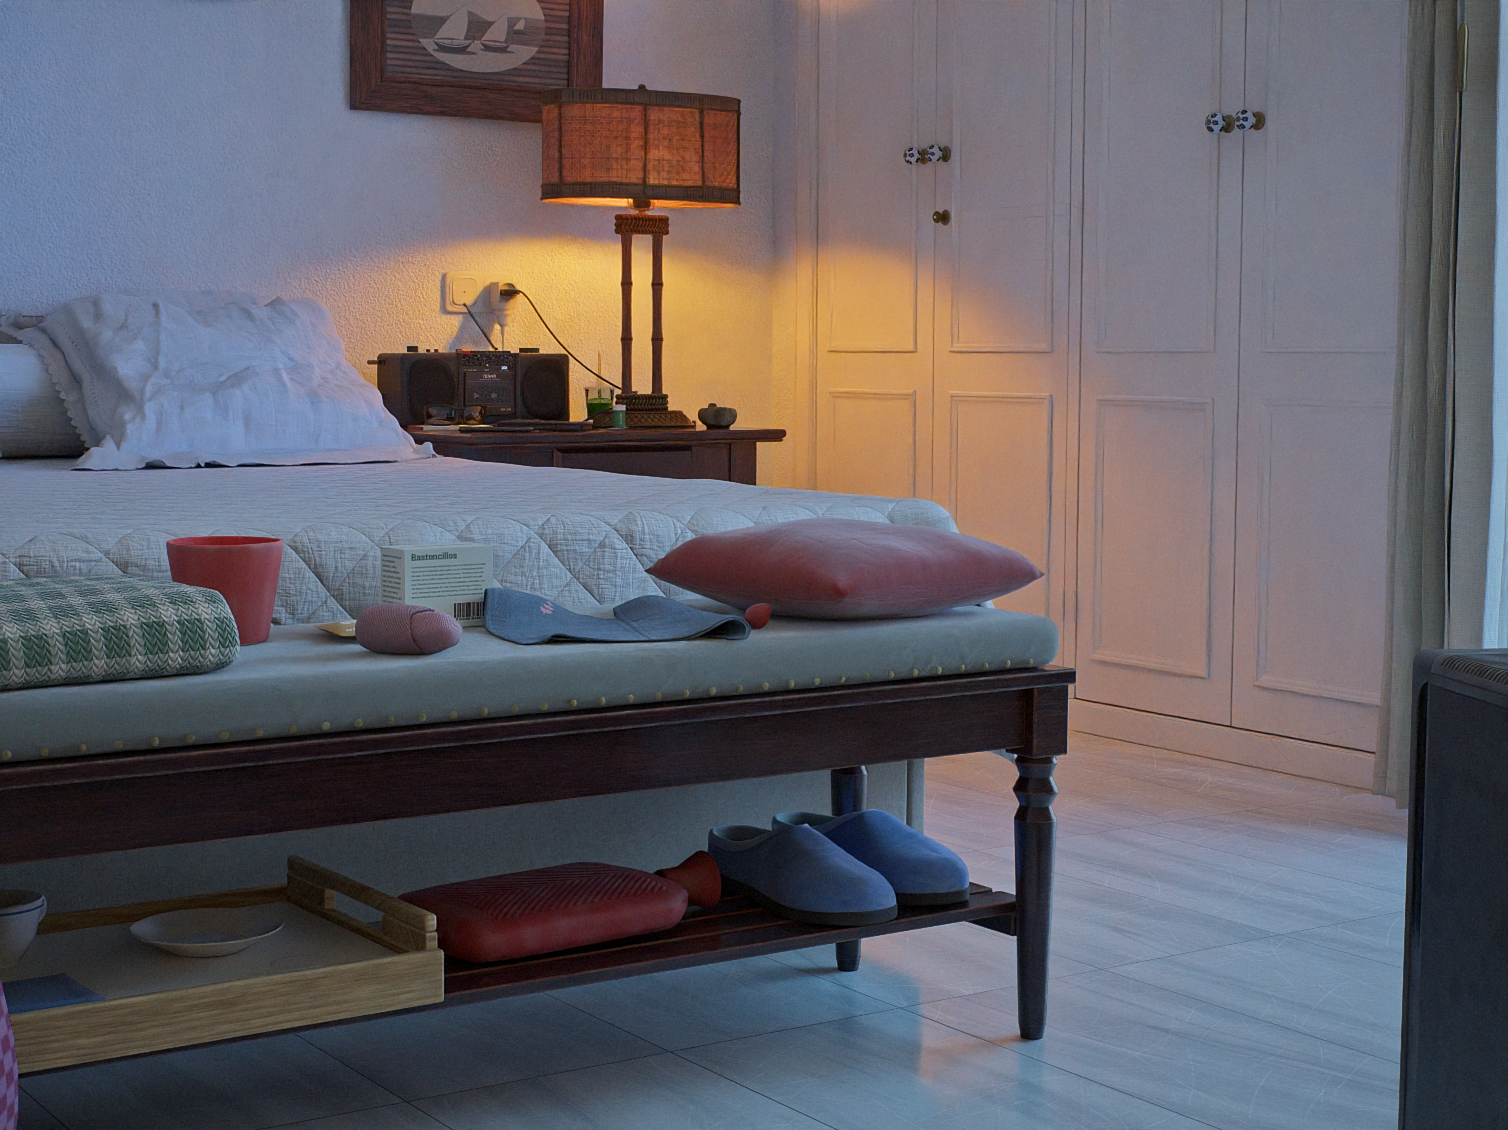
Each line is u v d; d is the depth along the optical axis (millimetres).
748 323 5296
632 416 4778
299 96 4657
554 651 2142
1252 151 4083
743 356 5295
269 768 1976
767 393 5340
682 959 2263
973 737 2405
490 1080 2337
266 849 2474
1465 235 3505
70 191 4417
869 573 2312
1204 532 4219
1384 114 3837
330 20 4681
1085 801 3815
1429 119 3557
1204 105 4173
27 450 4040
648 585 2684
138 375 3929
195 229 4559
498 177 4917
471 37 4843
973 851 3427
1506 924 1721
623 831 2720
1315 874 3281
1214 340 4177
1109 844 3479
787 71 5238
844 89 5058
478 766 2087
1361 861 3366
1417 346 3588
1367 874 3282
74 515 2677
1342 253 3925
